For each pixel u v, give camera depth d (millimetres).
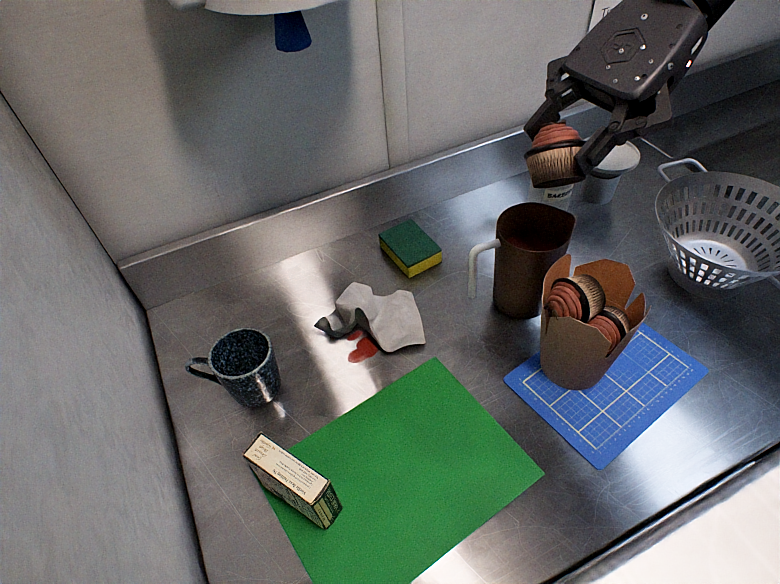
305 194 897
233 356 744
